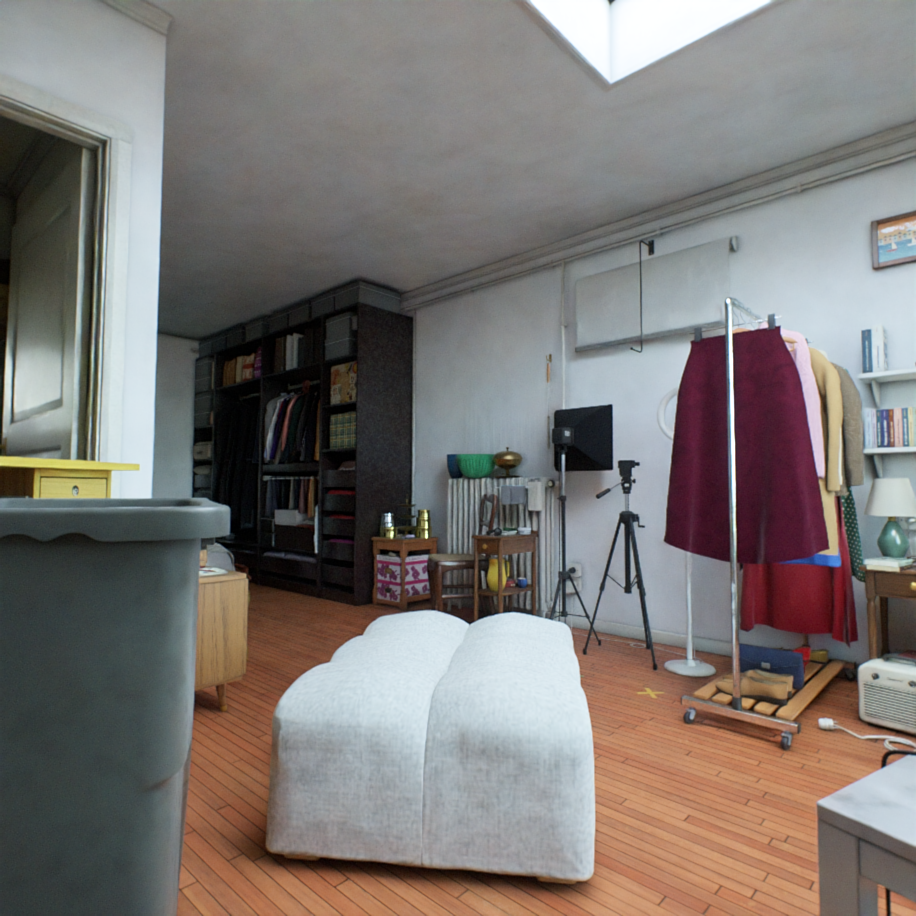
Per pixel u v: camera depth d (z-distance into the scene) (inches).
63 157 105.61
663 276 135.93
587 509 150.61
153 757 16.21
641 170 122.86
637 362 142.97
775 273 122.77
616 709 94.48
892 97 99.86
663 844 58.45
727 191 129.61
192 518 15.92
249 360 231.65
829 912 22.67
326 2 80.77
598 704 96.67
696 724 88.54
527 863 51.46
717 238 131.19
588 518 150.30
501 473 170.27
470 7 81.53
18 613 14.72
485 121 106.71
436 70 93.78
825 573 106.34
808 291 118.46
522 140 112.46
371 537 182.82
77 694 15.27
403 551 172.28
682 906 49.73
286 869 54.52
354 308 186.89
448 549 172.23
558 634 80.73
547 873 51.19
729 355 87.34
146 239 81.59
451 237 155.71
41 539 14.40
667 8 89.15
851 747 80.74
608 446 138.40
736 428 88.79
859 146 112.88
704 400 92.49
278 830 54.61
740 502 88.26
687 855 56.70
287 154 117.41
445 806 52.84
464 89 98.21
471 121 106.72
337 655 70.92
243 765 74.91
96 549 15.53
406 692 57.19
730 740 82.88
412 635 74.18
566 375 156.63
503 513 159.72
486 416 175.08
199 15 83.05
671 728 87.00
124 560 15.86
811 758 77.39
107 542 15.66
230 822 62.08
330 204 137.92
